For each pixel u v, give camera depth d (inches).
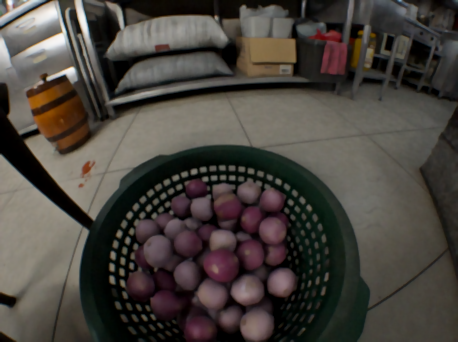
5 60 22.09
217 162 14.84
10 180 23.60
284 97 44.49
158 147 28.72
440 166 17.03
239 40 43.09
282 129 31.57
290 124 33.00
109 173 24.20
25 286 10.39
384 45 49.12
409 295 10.07
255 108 38.91
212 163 14.86
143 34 33.10
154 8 43.93
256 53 37.45
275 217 12.27
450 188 14.37
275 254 10.63
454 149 14.39
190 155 14.21
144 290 8.00
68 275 12.43
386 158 24.70
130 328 9.99
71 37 26.82
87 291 6.09
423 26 42.32
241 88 50.83
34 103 21.09
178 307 7.77
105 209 9.96
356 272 6.70
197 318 7.28
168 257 9.28
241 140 29.14
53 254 13.80
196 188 13.43
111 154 28.05
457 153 13.76
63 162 27.23
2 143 5.75
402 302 9.84
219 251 8.80
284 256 10.76
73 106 26.92
